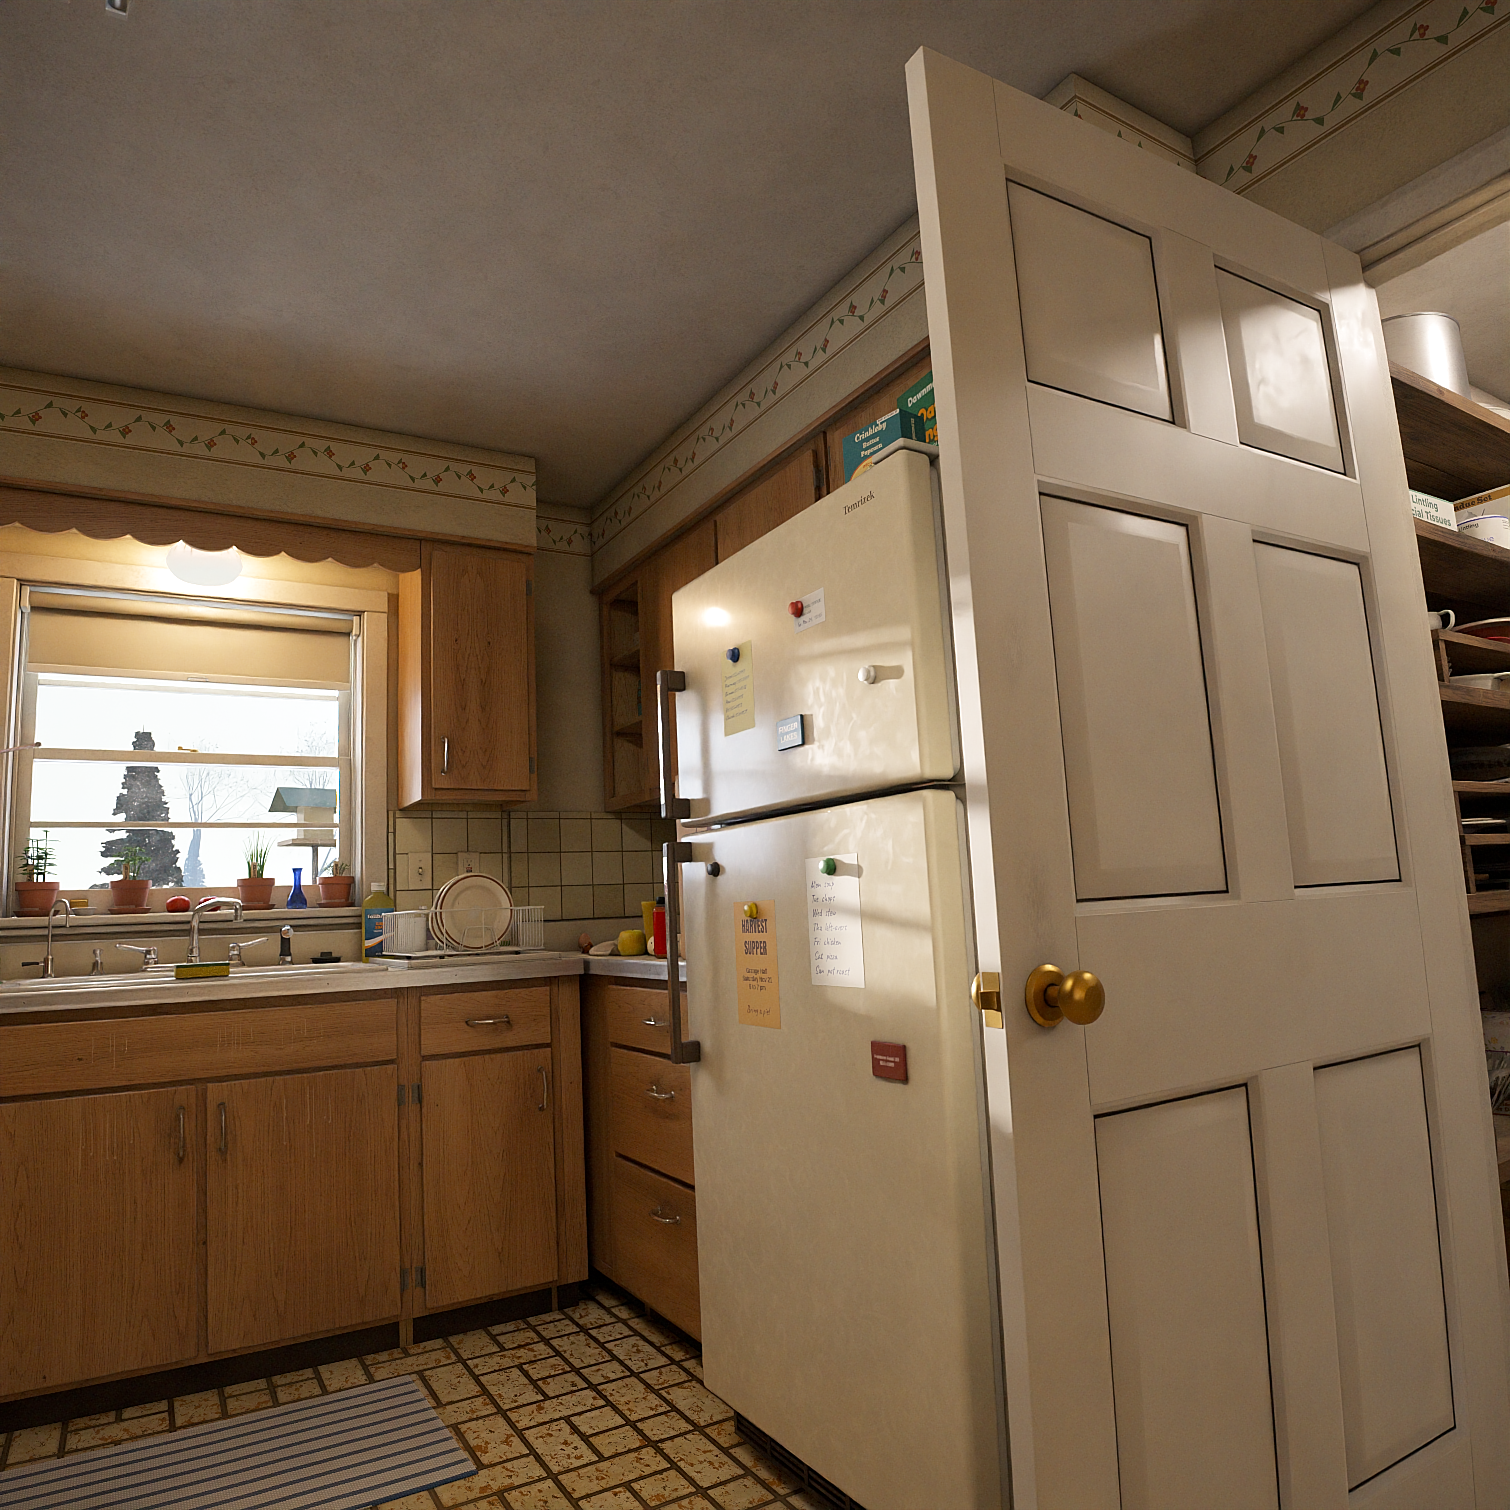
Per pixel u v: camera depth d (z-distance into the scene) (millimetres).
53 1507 1738
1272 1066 1225
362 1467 1877
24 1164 2040
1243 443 1401
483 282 2276
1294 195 1733
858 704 1555
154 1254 2135
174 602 2946
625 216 2081
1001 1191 1029
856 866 1547
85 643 2810
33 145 1765
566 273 2261
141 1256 2122
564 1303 2660
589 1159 2766
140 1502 1758
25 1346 1992
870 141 1900
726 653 1879
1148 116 1847
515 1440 1975
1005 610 1114
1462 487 2429
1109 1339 1057
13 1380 1973
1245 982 1221
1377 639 1483
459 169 1917
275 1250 2256
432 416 2879
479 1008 2570
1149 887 1176
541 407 2864
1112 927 1125
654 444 3132
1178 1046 1150
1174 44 1688
